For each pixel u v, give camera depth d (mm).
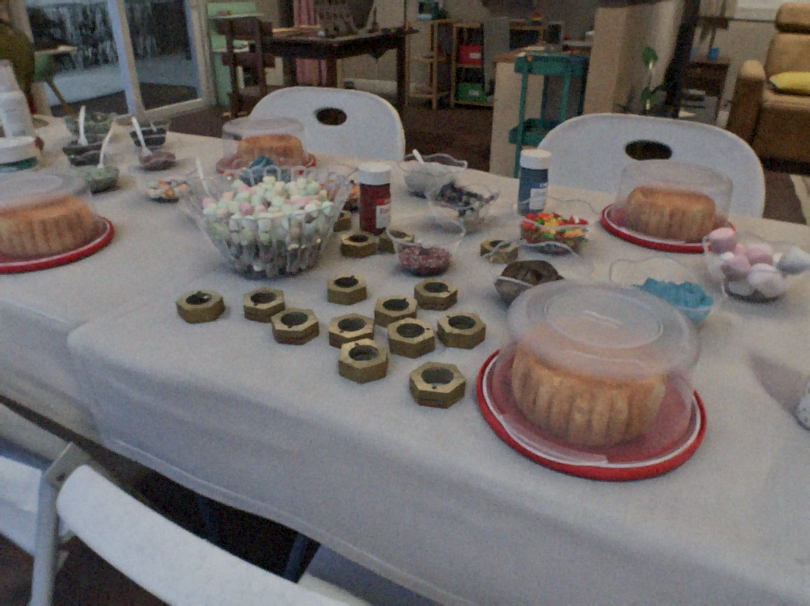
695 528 413
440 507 499
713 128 1131
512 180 1145
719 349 619
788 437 497
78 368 649
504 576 501
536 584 486
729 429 507
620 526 420
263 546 1272
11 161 1023
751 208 1095
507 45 3866
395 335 605
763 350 618
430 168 1039
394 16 6018
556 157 1264
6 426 636
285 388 556
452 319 641
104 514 301
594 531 429
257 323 660
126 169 1202
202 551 274
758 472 461
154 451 657
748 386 562
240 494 648
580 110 2983
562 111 2642
